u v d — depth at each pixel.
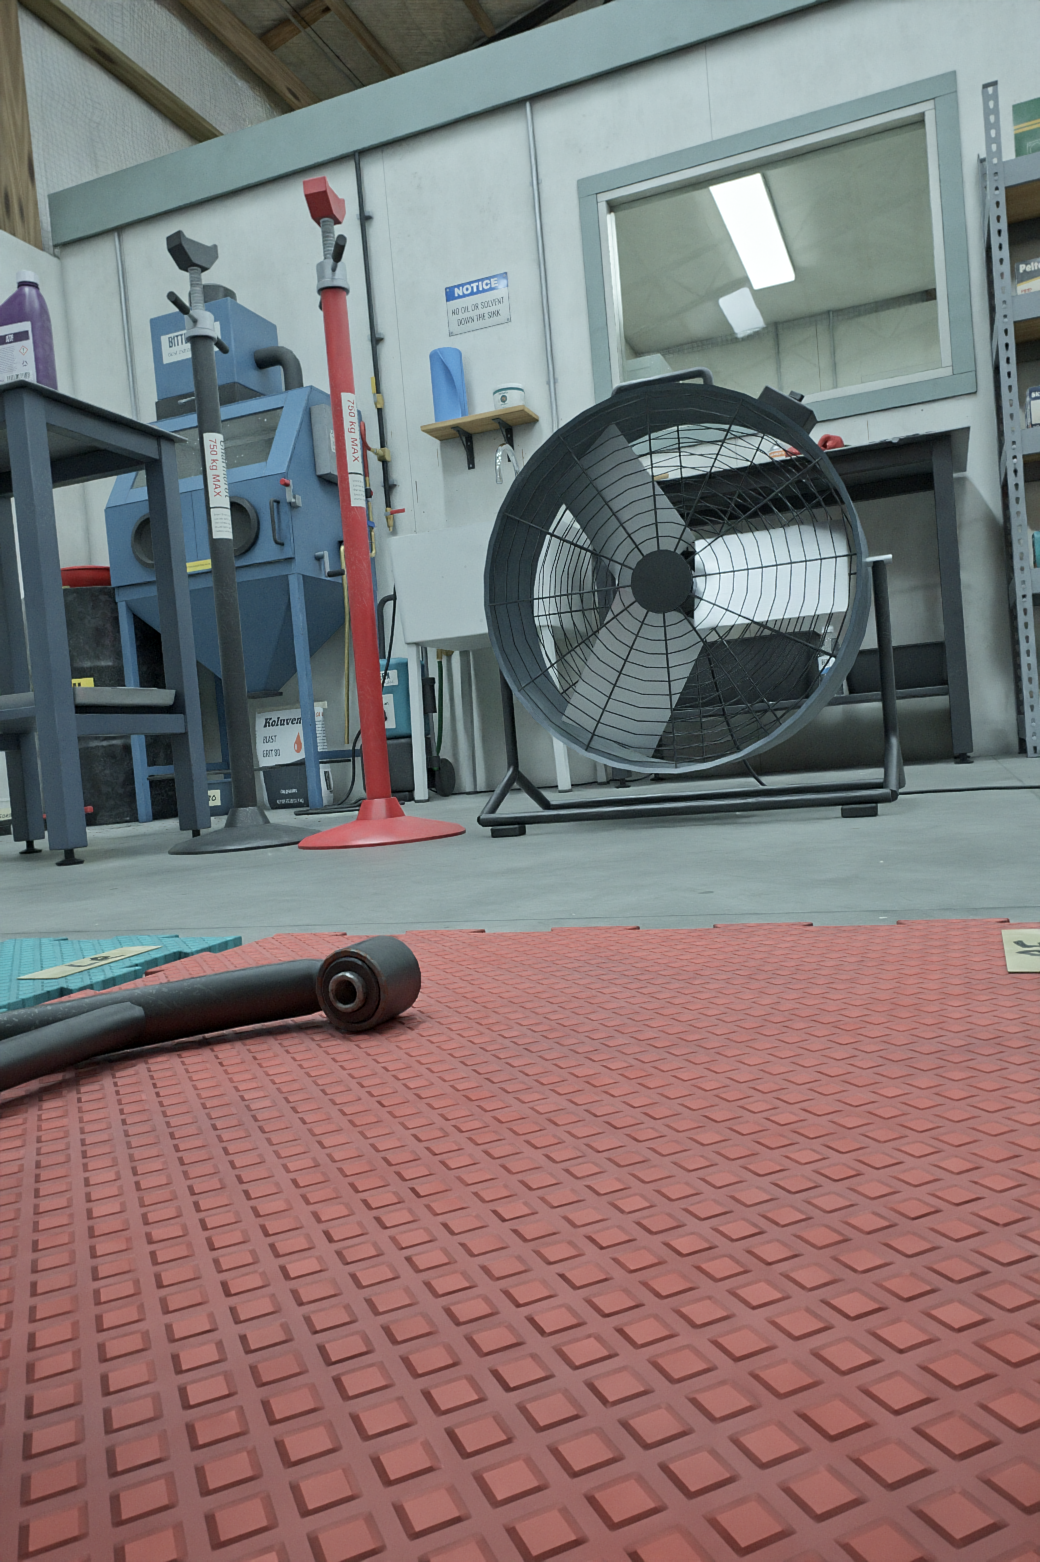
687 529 1.787
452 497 4.093
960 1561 0.167
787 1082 0.396
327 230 1.952
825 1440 0.197
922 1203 0.289
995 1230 0.270
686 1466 0.193
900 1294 0.244
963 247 3.420
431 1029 0.518
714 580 1.811
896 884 0.917
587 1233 0.287
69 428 2.099
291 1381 0.230
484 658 4.084
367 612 1.963
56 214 4.622
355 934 0.897
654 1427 0.204
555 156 3.878
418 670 3.571
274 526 3.620
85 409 2.140
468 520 4.076
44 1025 0.499
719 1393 0.213
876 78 3.490
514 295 3.961
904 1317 0.235
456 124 4.004
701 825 1.697
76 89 5.020
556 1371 0.225
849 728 3.629
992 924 0.658
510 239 3.955
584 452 1.920
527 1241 0.286
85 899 1.369
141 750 3.961
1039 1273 0.248
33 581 2.007
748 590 1.781
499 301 3.982
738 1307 0.244
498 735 4.082
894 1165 0.315
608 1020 0.507
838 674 1.744
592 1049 0.460
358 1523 0.186
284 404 3.840
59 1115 0.433
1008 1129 0.335
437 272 4.064
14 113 4.518
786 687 3.246
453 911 0.981
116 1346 0.251
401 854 1.637
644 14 3.700
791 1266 0.261
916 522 3.520
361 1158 0.356
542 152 3.894
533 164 3.888
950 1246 0.264
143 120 5.448
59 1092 0.466
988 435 3.431
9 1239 0.317
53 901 1.383
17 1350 0.253
